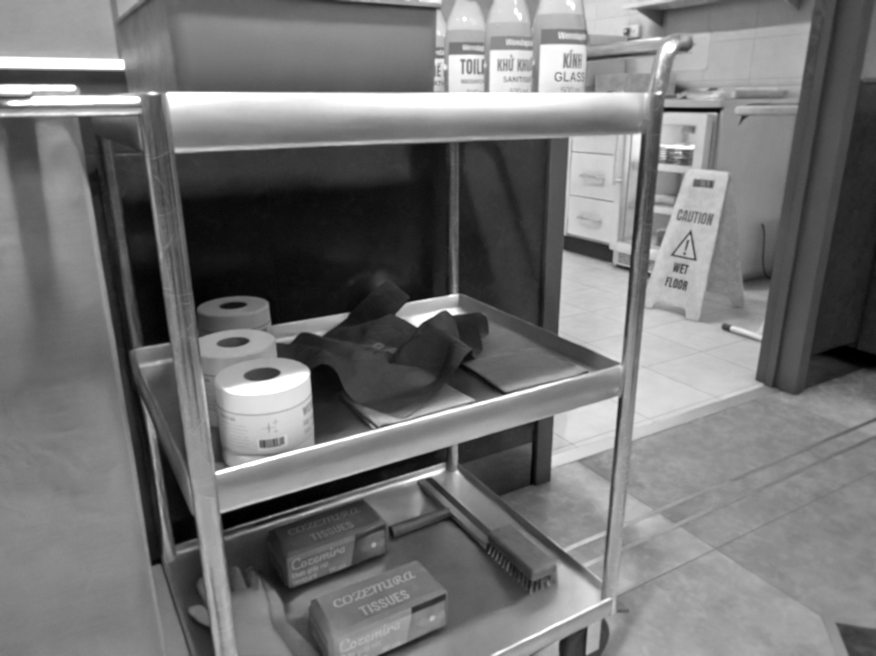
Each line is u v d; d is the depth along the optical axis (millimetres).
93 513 670
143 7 687
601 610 1053
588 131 814
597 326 2840
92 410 640
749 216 3413
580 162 3939
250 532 1251
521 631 1014
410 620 971
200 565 1163
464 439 848
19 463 627
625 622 1232
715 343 2633
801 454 1808
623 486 995
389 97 674
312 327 1180
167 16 602
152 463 1110
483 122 737
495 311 1227
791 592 1304
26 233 576
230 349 839
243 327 983
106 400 645
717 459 1786
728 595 1297
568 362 1028
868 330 2265
